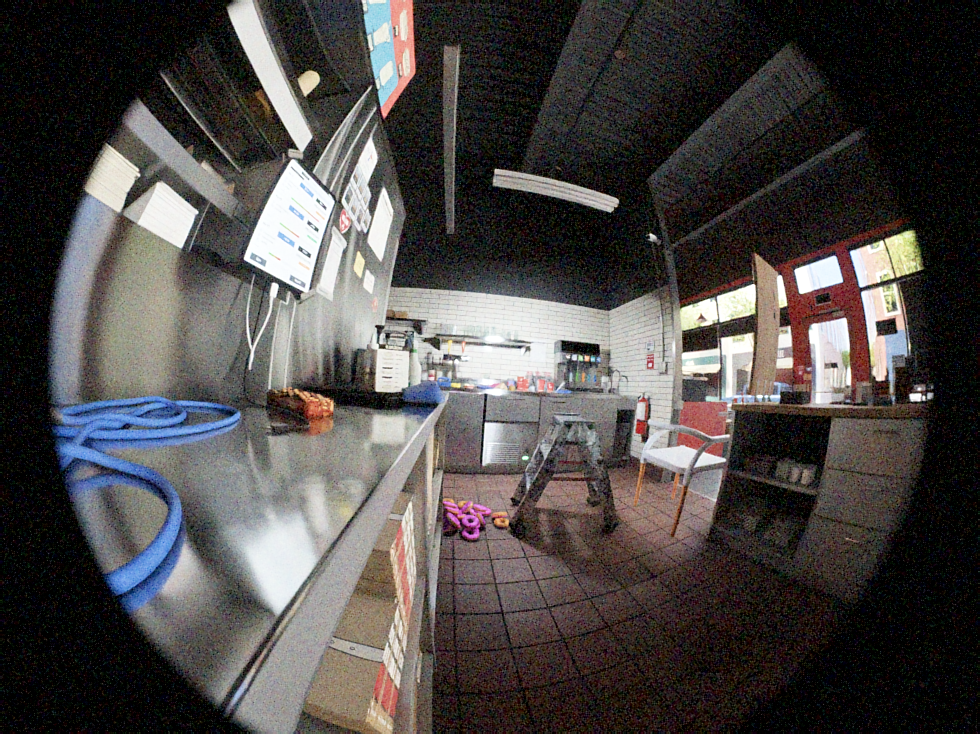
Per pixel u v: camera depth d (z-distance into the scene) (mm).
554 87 1343
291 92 194
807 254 1532
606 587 810
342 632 141
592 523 1468
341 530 83
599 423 2625
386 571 237
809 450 659
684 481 1152
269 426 193
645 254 2589
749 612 282
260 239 231
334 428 261
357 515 100
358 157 594
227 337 277
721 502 991
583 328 3412
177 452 74
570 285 3434
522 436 2519
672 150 1775
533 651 488
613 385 3268
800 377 1903
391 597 234
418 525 417
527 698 273
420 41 922
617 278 3248
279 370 445
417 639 230
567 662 415
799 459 725
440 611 689
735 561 652
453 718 186
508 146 2440
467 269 3259
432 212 3254
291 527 72
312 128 320
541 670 392
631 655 374
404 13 275
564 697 258
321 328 636
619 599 708
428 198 3262
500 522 1506
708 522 1150
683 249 3956
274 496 90
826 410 412
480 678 364
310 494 105
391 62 466
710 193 2294
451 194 1877
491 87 1577
